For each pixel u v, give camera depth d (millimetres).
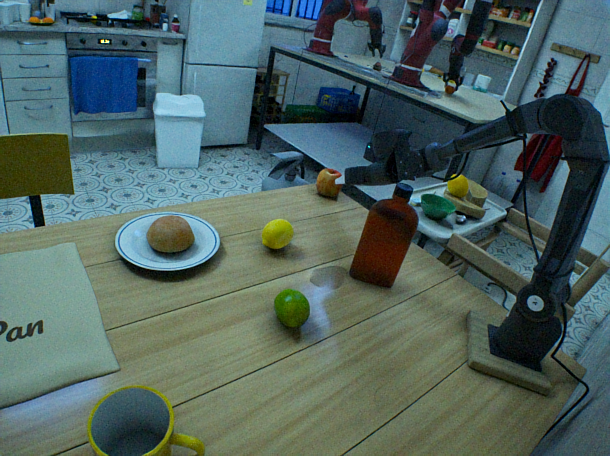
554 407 554
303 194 1032
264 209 920
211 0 2467
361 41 4276
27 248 633
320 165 3307
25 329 492
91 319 530
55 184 959
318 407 491
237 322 594
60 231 693
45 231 683
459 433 491
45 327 503
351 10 2324
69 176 956
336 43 4086
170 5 2716
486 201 1249
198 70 2694
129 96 2491
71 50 2176
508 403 548
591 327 2015
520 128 535
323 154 2886
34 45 2049
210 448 416
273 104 3790
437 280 802
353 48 4265
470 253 904
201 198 2412
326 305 669
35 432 381
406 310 698
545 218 2936
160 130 2516
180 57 2643
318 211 965
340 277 746
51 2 2215
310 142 3075
